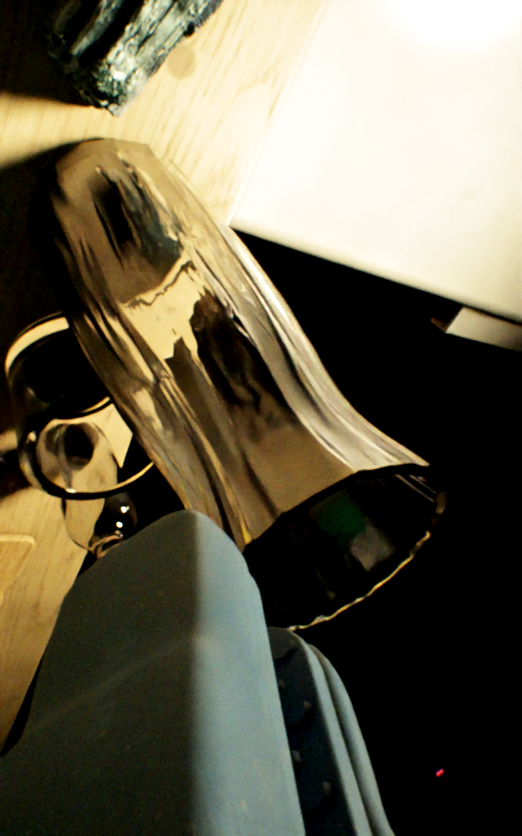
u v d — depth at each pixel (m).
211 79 0.249
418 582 3.080
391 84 0.342
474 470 2.829
